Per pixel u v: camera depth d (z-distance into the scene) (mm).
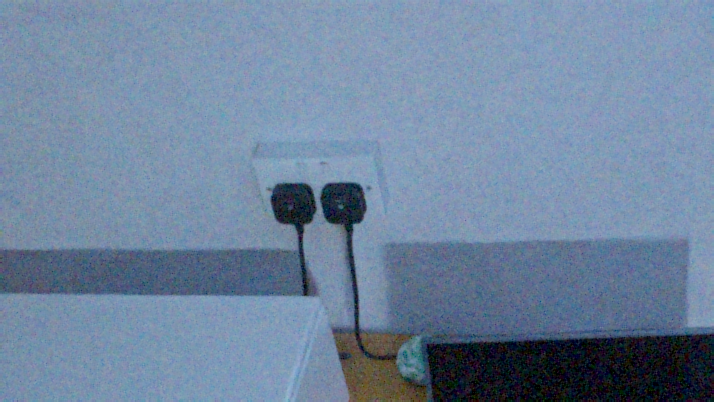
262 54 1409
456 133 1446
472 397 1324
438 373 1316
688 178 1442
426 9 1342
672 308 1580
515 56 1366
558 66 1367
